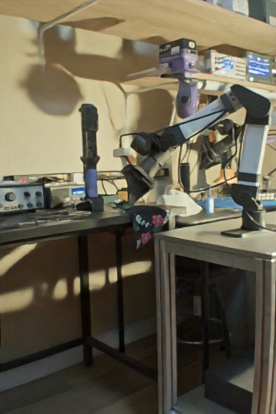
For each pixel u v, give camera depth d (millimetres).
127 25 1567
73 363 1767
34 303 1642
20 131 1552
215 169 2314
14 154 1543
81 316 1734
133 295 1982
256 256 919
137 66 1896
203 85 1575
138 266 1989
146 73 1509
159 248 1168
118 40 1815
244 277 1819
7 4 1295
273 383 943
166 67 1433
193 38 1762
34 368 1646
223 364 1288
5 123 1513
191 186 2195
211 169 2291
